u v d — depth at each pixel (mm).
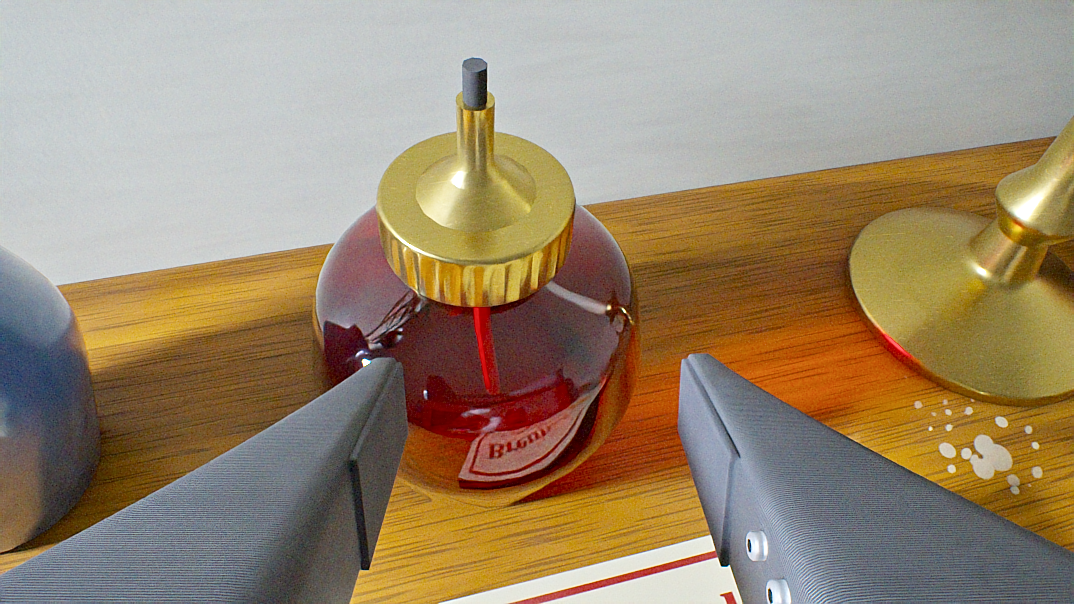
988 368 219
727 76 244
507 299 143
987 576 68
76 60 185
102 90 193
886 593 67
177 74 195
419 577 180
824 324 238
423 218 139
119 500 189
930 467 206
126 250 235
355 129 223
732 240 260
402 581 179
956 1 244
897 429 213
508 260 134
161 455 198
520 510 193
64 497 177
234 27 189
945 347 223
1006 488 203
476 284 138
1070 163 195
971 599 65
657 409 214
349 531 93
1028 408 220
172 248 239
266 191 231
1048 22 263
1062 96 297
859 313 240
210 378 214
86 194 215
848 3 234
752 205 272
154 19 182
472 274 136
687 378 120
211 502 83
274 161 224
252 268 242
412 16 200
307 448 95
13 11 172
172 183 220
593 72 229
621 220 264
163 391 210
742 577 91
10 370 145
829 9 234
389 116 222
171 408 207
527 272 139
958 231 244
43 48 180
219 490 85
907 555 72
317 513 83
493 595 157
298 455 93
